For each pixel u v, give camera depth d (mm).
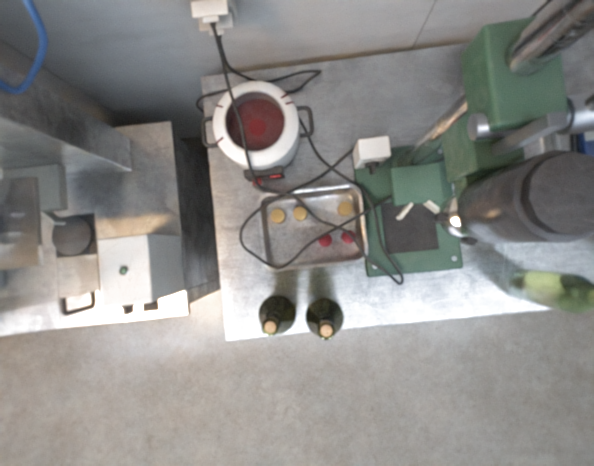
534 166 366
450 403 1771
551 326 1777
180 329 1840
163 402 1820
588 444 1743
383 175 953
